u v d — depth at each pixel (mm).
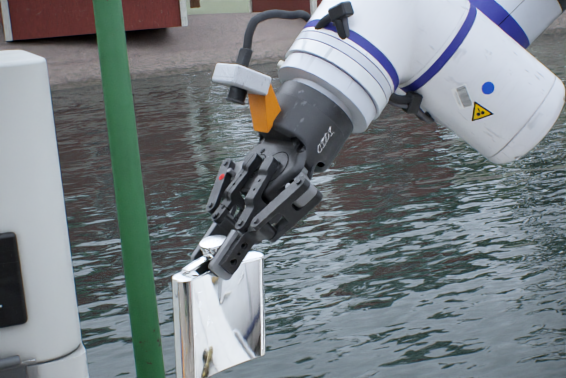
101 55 2041
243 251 721
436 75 774
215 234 748
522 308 4254
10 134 622
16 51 769
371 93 743
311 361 3823
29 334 651
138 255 2138
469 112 788
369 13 743
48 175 643
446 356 3772
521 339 3891
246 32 727
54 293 656
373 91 744
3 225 631
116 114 2061
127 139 2078
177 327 715
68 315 668
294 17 781
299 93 740
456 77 772
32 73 625
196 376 727
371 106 753
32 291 647
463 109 787
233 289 745
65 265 664
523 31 909
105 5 2008
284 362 3833
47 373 661
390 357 3804
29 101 625
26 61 622
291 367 3776
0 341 644
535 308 4242
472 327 4066
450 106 790
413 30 758
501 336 3940
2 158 623
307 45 747
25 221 636
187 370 722
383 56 744
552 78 801
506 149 802
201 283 716
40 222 641
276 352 3946
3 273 631
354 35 738
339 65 731
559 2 909
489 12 904
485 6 907
